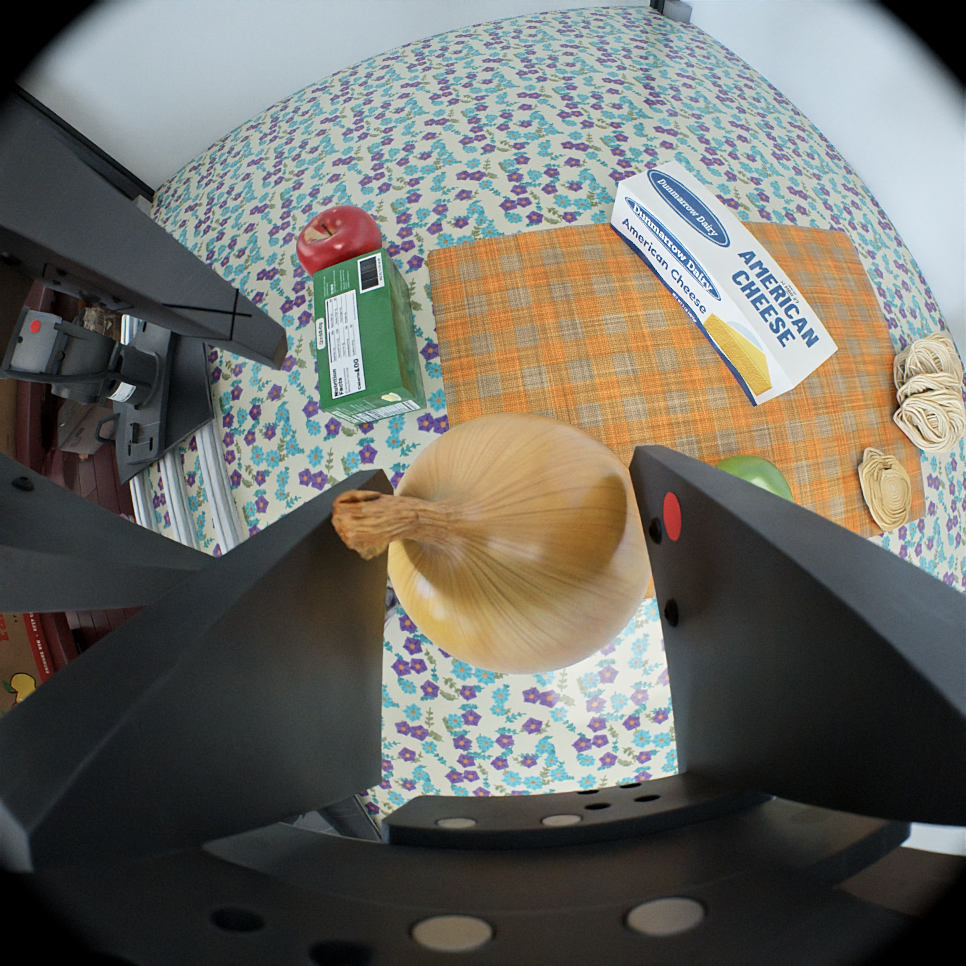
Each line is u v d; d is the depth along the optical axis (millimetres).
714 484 61
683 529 67
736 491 56
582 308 325
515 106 350
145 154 353
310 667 53
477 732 316
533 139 343
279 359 70
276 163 389
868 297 284
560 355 325
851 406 286
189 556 65
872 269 285
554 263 330
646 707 300
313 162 379
